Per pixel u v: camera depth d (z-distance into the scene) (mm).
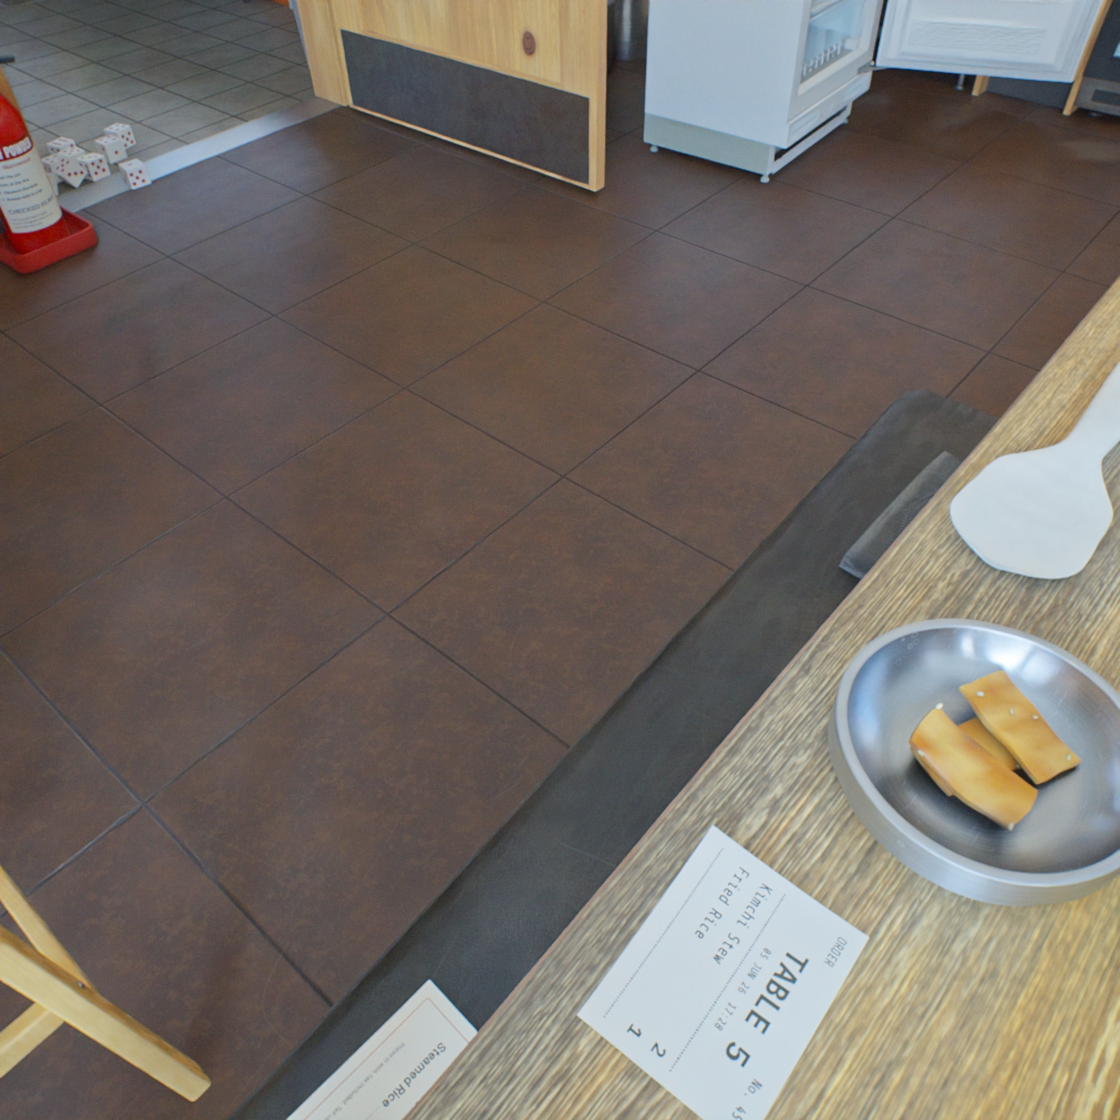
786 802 343
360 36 2522
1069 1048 282
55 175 2351
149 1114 910
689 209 2246
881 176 2352
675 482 1551
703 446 1617
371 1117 518
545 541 1459
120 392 1762
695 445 1619
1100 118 2598
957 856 301
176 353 1851
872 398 1702
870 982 298
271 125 2660
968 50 2323
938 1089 275
